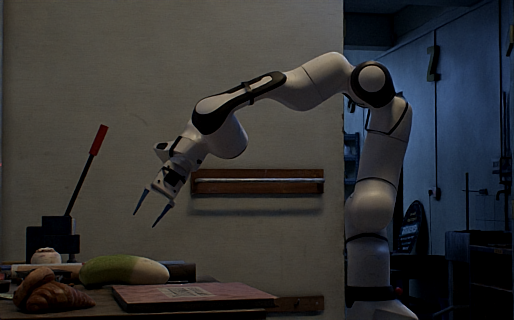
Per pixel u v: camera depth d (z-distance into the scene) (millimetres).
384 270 2491
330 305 4042
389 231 11119
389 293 2490
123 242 3847
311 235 4036
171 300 1865
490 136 7817
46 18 3816
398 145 2506
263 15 4032
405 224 9708
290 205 4021
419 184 9514
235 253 3955
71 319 1772
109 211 3840
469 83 8264
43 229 3340
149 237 3873
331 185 4068
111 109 3861
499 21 7643
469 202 8244
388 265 2508
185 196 3916
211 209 3939
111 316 1790
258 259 3977
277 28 4044
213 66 3970
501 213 7581
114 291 2121
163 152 2537
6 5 3782
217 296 1939
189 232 3913
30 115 3784
